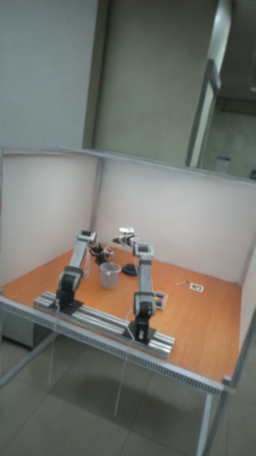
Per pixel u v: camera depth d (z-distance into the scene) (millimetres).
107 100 2232
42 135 2284
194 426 1997
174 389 2267
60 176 1878
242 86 5313
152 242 2336
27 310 1474
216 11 1878
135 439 1843
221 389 1200
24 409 1907
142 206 2293
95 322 1404
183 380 1251
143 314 1322
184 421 2020
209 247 2189
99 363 2388
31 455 1655
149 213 2287
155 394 2193
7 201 1502
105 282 1722
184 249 2259
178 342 1432
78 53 2045
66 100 2155
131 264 2098
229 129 6850
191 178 2116
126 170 2269
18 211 1598
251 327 1126
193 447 1857
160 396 2183
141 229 2342
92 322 1400
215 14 1883
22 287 1657
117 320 1458
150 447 1811
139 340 1325
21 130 2331
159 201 2237
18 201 1578
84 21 1980
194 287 2014
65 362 2338
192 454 1814
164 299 1765
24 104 2268
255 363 2709
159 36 2015
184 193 2158
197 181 2107
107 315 1474
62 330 1417
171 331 1505
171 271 2199
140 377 2323
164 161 2209
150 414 2027
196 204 2147
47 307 1471
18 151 1441
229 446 1904
